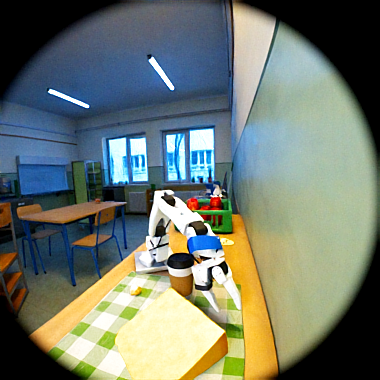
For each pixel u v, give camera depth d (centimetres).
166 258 55.0
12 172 371.2
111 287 48.3
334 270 13.6
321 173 16.5
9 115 350.8
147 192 492.2
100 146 541.6
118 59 269.4
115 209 205.9
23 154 396.3
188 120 459.7
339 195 13.4
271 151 37.6
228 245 74.5
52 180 477.9
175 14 183.0
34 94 342.5
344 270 12.1
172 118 470.3
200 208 116.0
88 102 430.0
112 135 525.2
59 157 485.6
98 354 27.2
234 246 73.3
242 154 114.7
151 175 508.3
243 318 35.4
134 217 505.3
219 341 25.4
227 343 26.7
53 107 431.4
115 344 29.6
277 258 32.6
